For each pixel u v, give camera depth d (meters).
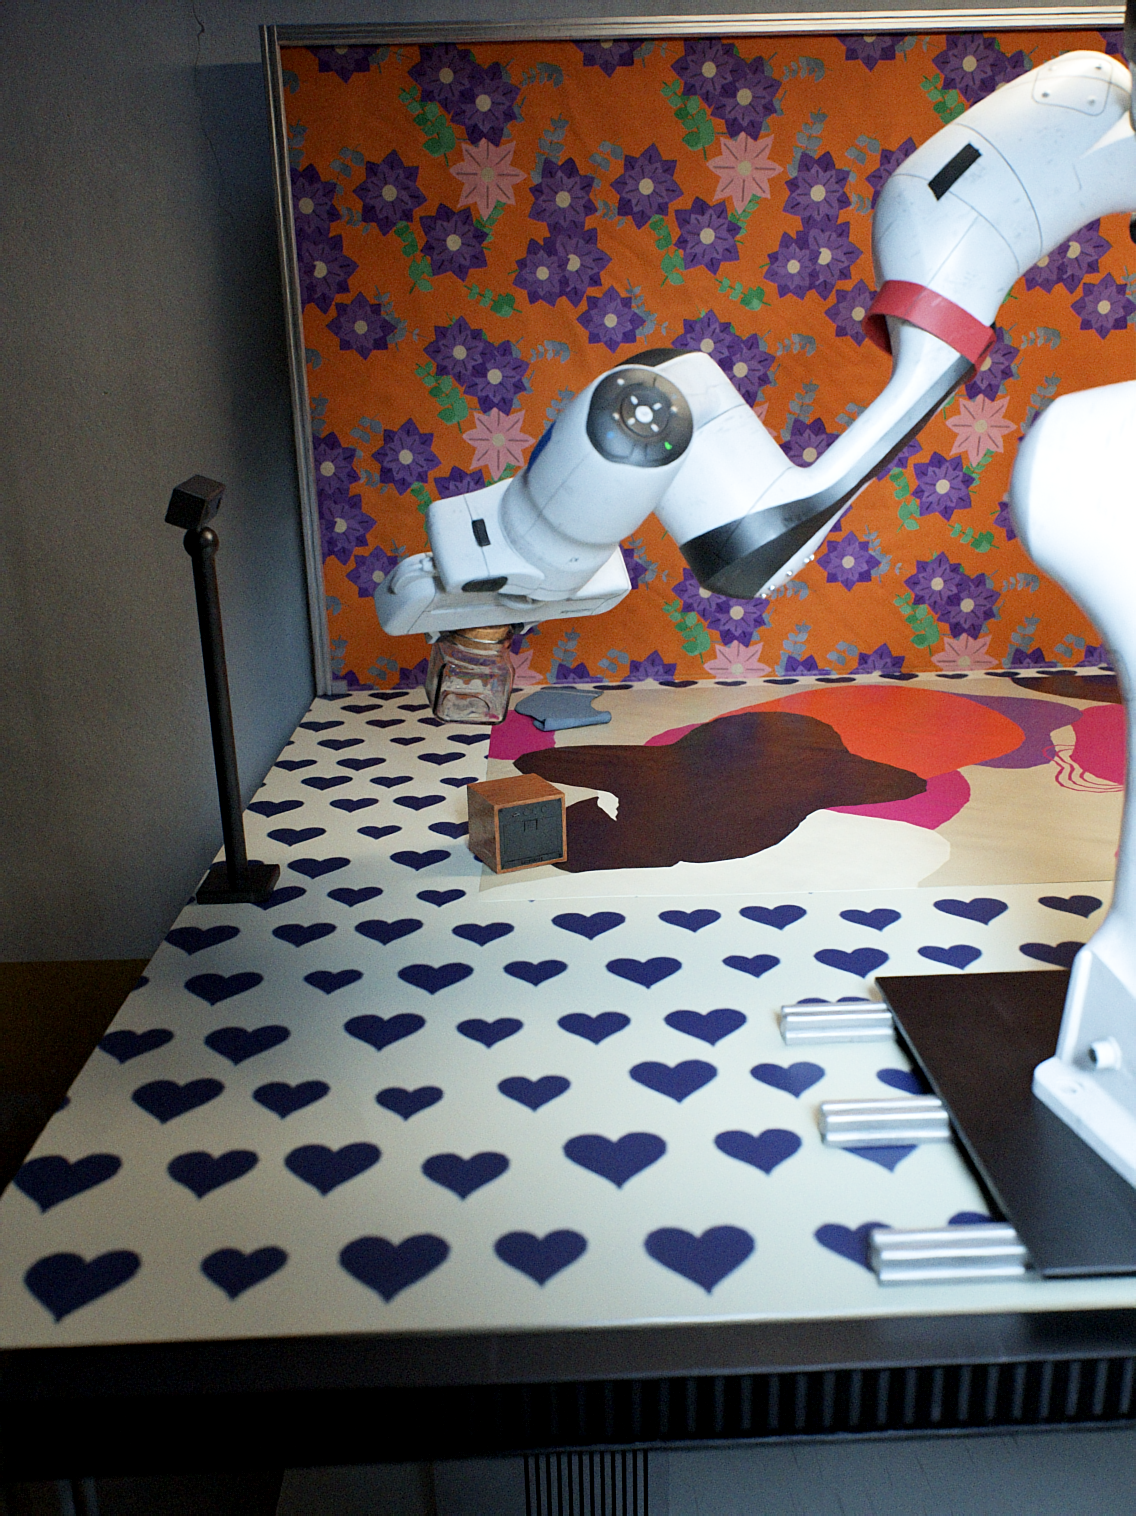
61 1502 0.629
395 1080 0.795
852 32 1.535
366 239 1.593
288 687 1.861
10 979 2.003
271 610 1.827
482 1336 0.587
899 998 0.825
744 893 1.058
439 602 0.928
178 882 1.953
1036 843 1.148
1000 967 0.920
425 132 1.559
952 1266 0.606
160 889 1.957
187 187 1.659
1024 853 1.126
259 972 0.944
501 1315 0.595
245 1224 0.664
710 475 0.841
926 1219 0.654
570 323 1.630
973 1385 0.571
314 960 0.960
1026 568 1.743
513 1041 0.837
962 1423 0.581
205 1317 0.599
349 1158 0.717
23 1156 2.101
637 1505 1.175
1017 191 0.807
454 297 1.616
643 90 1.552
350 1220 0.665
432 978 0.927
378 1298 0.609
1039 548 0.657
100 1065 0.822
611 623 1.748
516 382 1.650
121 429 1.751
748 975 0.918
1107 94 0.803
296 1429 0.566
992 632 1.769
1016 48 1.551
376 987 0.916
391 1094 0.780
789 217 1.600
